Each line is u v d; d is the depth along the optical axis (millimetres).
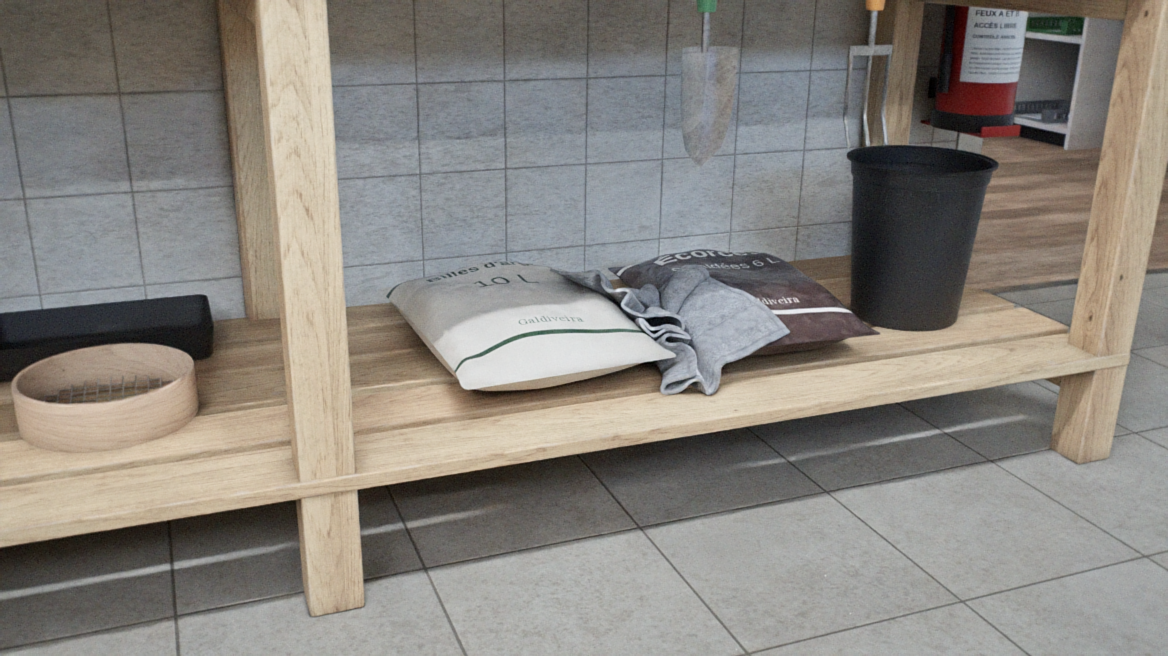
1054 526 1522
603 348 1454
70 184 1649
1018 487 1630
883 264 1711
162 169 1690
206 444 1317
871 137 2097
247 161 1656
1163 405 1928
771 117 2056
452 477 1632
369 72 1758
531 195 1928
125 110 1644
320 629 1272
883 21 2024
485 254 1934
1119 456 1733
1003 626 1298
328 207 1142
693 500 1577
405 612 1306
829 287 1949
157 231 1717
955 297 1734
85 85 1613
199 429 1356
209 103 1684
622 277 1818
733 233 2107
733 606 1329
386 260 1869
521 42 1833
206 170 1714
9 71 1571
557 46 1858
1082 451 1695
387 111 1788
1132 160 1543
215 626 1275
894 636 1276
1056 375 1615
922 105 2173
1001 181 3709
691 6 1924
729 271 1712
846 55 2072
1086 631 1291
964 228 1679
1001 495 1605
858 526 1514
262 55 1082
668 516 1532
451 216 1887
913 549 1459
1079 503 1586
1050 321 1792
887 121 2060
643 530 1497
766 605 1332
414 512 1532
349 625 1280
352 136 1780
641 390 1504
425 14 1761
